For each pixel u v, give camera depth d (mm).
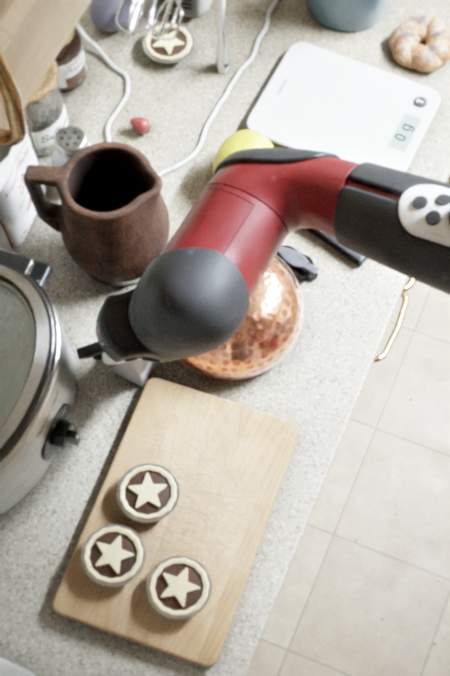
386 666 1991
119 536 1140
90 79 1436
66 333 1283
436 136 1395
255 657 1999
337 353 1270
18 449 1070
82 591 1139
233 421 1217
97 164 1216
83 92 1427
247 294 875
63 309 1296
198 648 1114
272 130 1379
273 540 1178
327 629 2019
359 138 1373
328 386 1253
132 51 1455
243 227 875
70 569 1149
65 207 1168
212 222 875
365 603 2039
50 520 1189
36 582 1161
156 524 1168
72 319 1290
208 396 1229
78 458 1218
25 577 1163
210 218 878
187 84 1432
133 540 1140
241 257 872
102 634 1138
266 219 884
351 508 2115
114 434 1230
